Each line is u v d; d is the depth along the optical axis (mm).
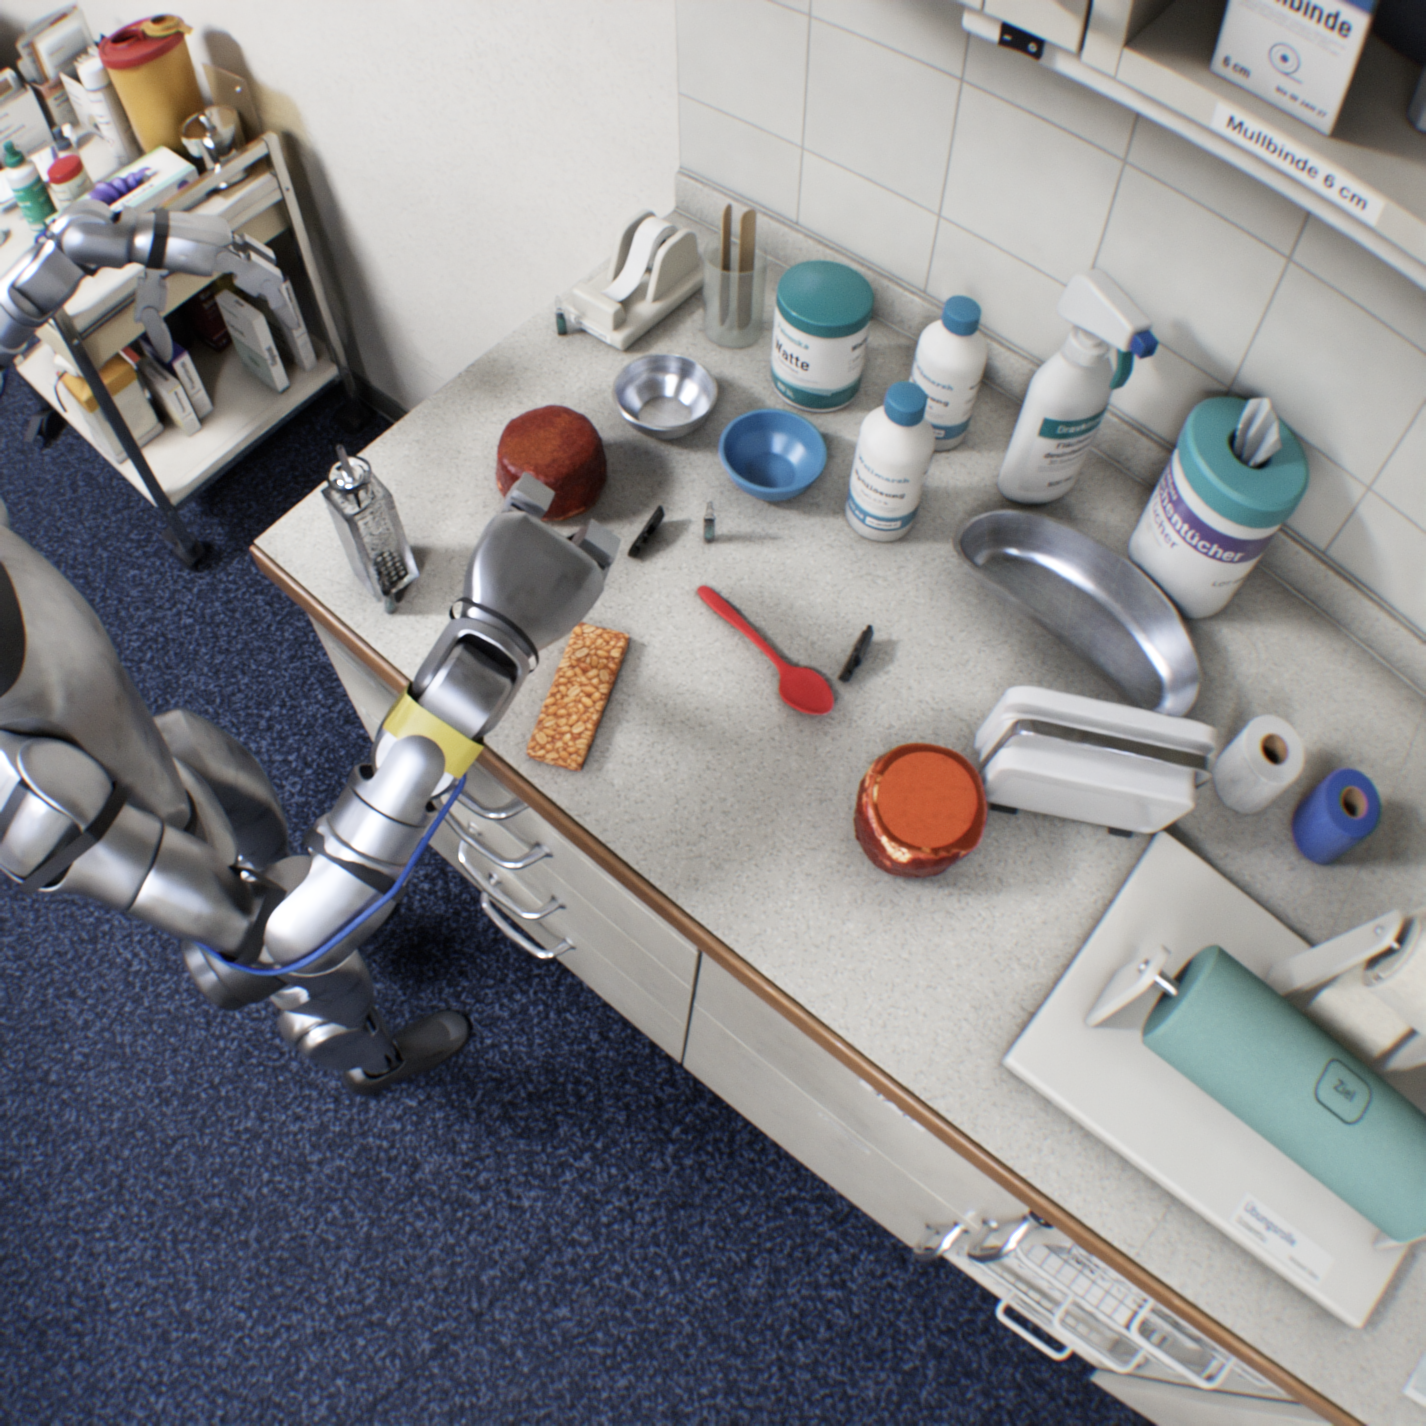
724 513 967
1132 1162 642
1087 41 409
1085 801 742
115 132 1696
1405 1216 483
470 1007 1647
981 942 755
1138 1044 677
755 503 969
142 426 1978
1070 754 717
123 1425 1312
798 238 1076
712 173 1111
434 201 1563
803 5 861
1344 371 698
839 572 926
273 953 707
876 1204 1217
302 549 990
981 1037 719
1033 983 733
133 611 2079
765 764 846
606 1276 1415
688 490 983
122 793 686
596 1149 1517
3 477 2302
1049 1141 672
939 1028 727
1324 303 675
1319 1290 548
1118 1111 655
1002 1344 1279
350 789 714
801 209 1056
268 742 1910
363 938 721
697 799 837
